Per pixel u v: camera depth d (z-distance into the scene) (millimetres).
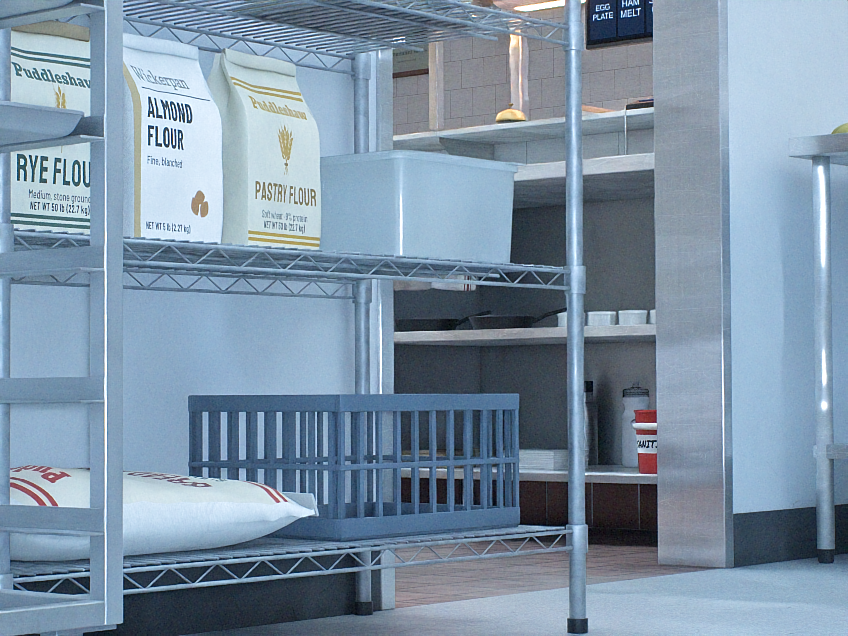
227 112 2795
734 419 4395
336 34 3247
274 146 2802
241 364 3300
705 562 4368
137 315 3138
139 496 2581
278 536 2951
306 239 2866
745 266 4445
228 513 2685
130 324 3127
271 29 3373
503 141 5872
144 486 2618
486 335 5222
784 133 4583
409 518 2983
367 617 3421
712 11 4391
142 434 3138
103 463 2170
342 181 3491
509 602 3656
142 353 3143
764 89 4525
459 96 11474
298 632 3210
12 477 2538
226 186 2783
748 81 4476
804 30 4662
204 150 2723
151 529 2585
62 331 3027
